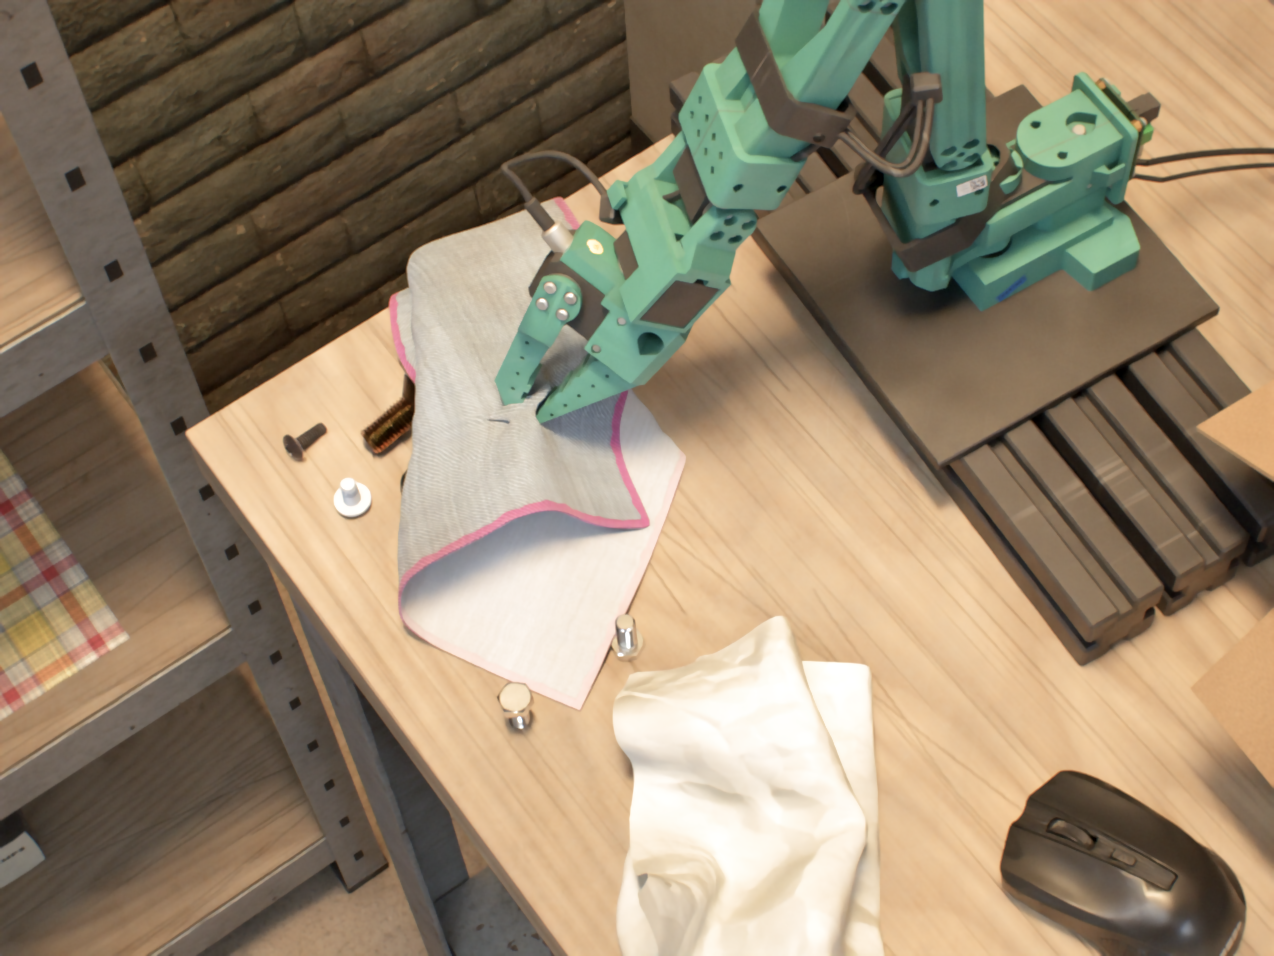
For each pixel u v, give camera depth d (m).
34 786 1.482
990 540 1.040
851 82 0.884
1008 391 1.035
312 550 1.063
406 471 1.065
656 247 0.962
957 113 0.921
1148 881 0.927
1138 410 1.034
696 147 0.937
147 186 1.849
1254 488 1.011
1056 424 1.033
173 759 1.863
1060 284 1.063
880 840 0.979
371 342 1.120
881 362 1.046
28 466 1.564
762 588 1.042
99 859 1.823
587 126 2.171
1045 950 0.951
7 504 1.547
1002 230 1.018
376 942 1.902
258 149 1.903
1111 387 1.040
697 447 1.081
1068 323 1.052
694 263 0.949
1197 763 0.990
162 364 1.239
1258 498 1.008
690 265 0.949
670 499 1.066
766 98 0.899
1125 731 0.999
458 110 2.035
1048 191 1.015
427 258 1.134
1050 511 1.018
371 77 1.929
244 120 1.863
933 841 0.978
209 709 1.884
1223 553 0.998
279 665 1.564
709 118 0.927
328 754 1.711
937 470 1.059
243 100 1.846
